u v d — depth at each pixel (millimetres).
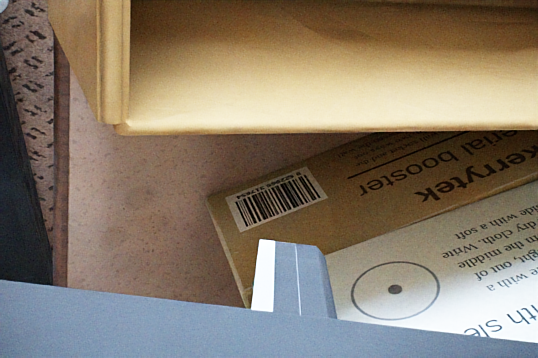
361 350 72
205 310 77
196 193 372
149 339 70
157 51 242
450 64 261
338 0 338
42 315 72
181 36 260
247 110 201
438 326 254
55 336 69
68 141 343
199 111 197
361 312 268
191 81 218
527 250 276
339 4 331
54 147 346
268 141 369
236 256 324
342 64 249
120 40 174
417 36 293
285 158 376
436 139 358
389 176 343
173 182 366
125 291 388
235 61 240
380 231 310
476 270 273
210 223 382
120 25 172
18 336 68
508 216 296
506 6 362
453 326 252
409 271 281
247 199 361
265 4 317
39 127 1080
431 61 262
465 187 319
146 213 370
